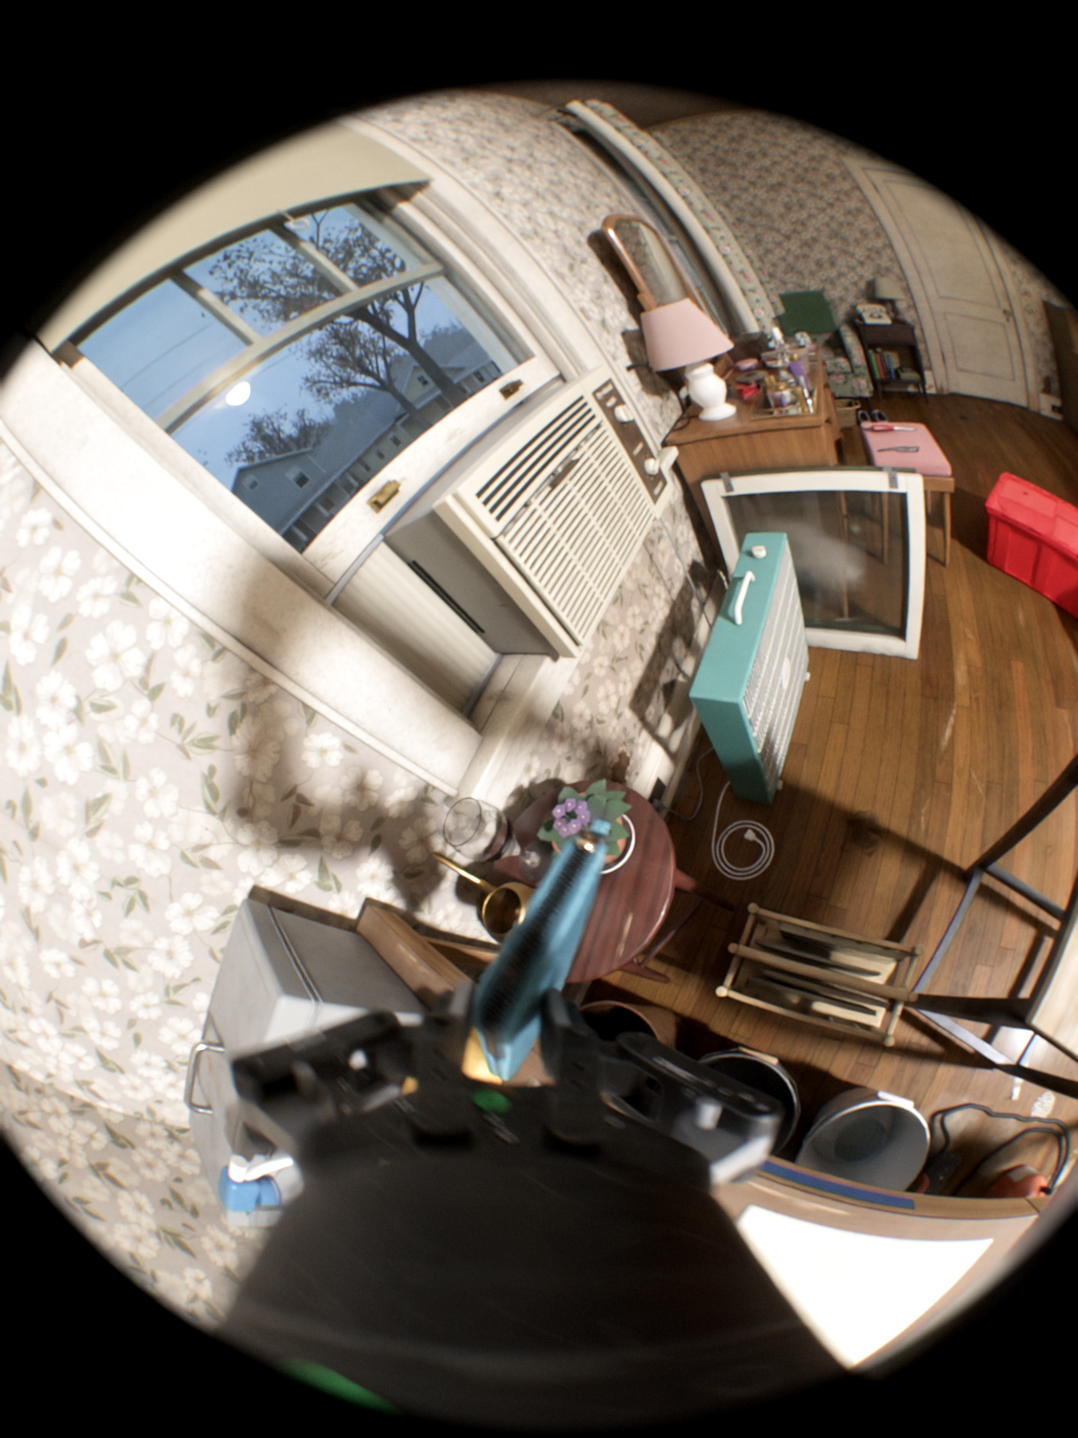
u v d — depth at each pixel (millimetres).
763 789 1009
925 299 729
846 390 1556
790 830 1034
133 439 199
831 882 909
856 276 925
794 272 1173
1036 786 639
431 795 667
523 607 600
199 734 379
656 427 960
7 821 154
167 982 340
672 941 1062
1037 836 595
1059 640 673
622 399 615
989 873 589
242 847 438
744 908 1004
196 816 385
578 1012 141
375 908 547
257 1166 160
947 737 867
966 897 598
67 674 222
